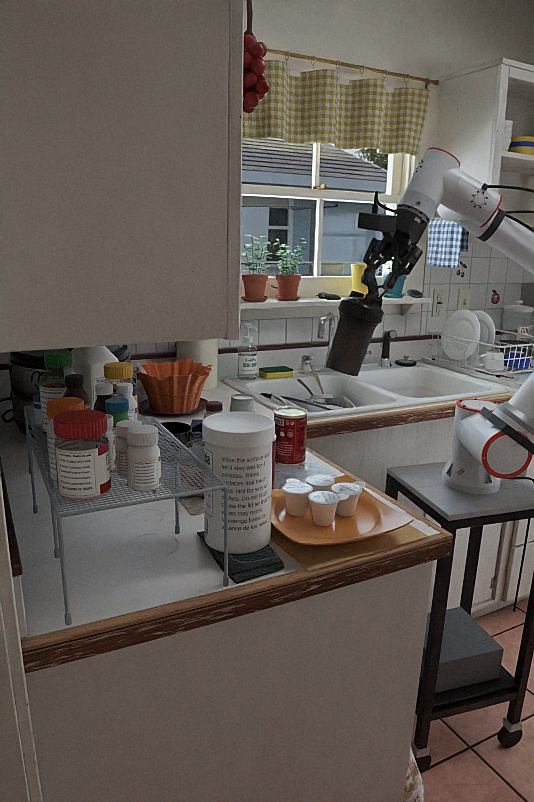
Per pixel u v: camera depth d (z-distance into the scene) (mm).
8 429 1469
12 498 1080
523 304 2698
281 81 1858
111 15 588
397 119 2148
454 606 2091
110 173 626
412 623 1021
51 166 598
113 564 870
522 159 2104
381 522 953
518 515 1414
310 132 1992
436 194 1216
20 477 1176
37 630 715
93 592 798
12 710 660
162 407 1612
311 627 914
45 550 903
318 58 1933
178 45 624
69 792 787
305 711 955
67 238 623
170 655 807
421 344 2448
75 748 775
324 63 1989
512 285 2637
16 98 568
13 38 554
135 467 749
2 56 554
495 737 1677
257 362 2121
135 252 659
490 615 2260
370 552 912
